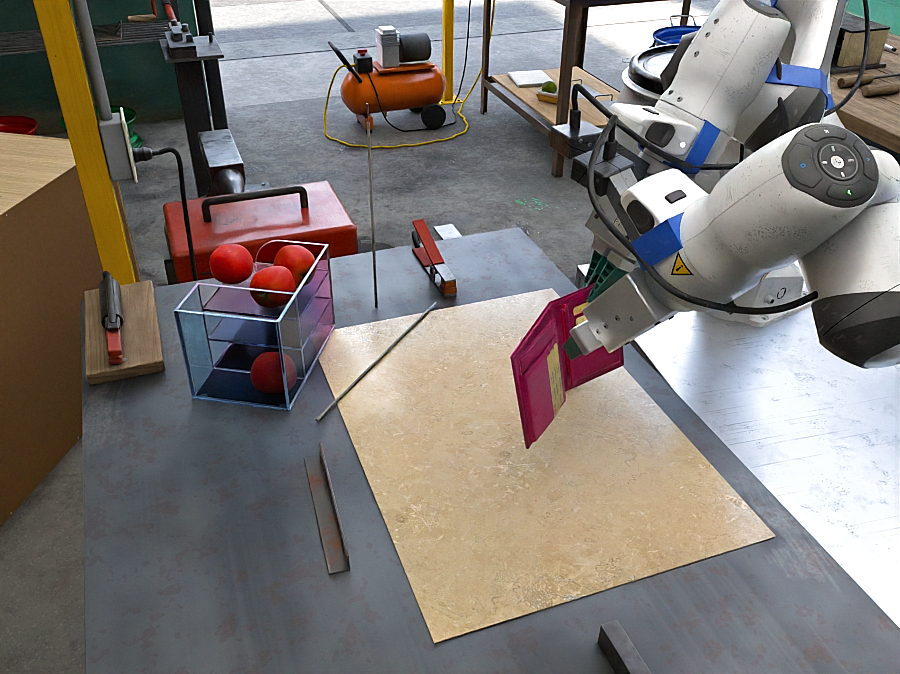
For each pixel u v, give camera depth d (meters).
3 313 2.028
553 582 0.939
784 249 0.624
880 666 0.856
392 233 3.464
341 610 0.908
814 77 0.919
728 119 0.864
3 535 2.104
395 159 4.109
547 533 0.999
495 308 1.409
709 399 1.323
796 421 1.280
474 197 3.756
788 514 1.029
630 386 1.235
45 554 2.055
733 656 0.865
